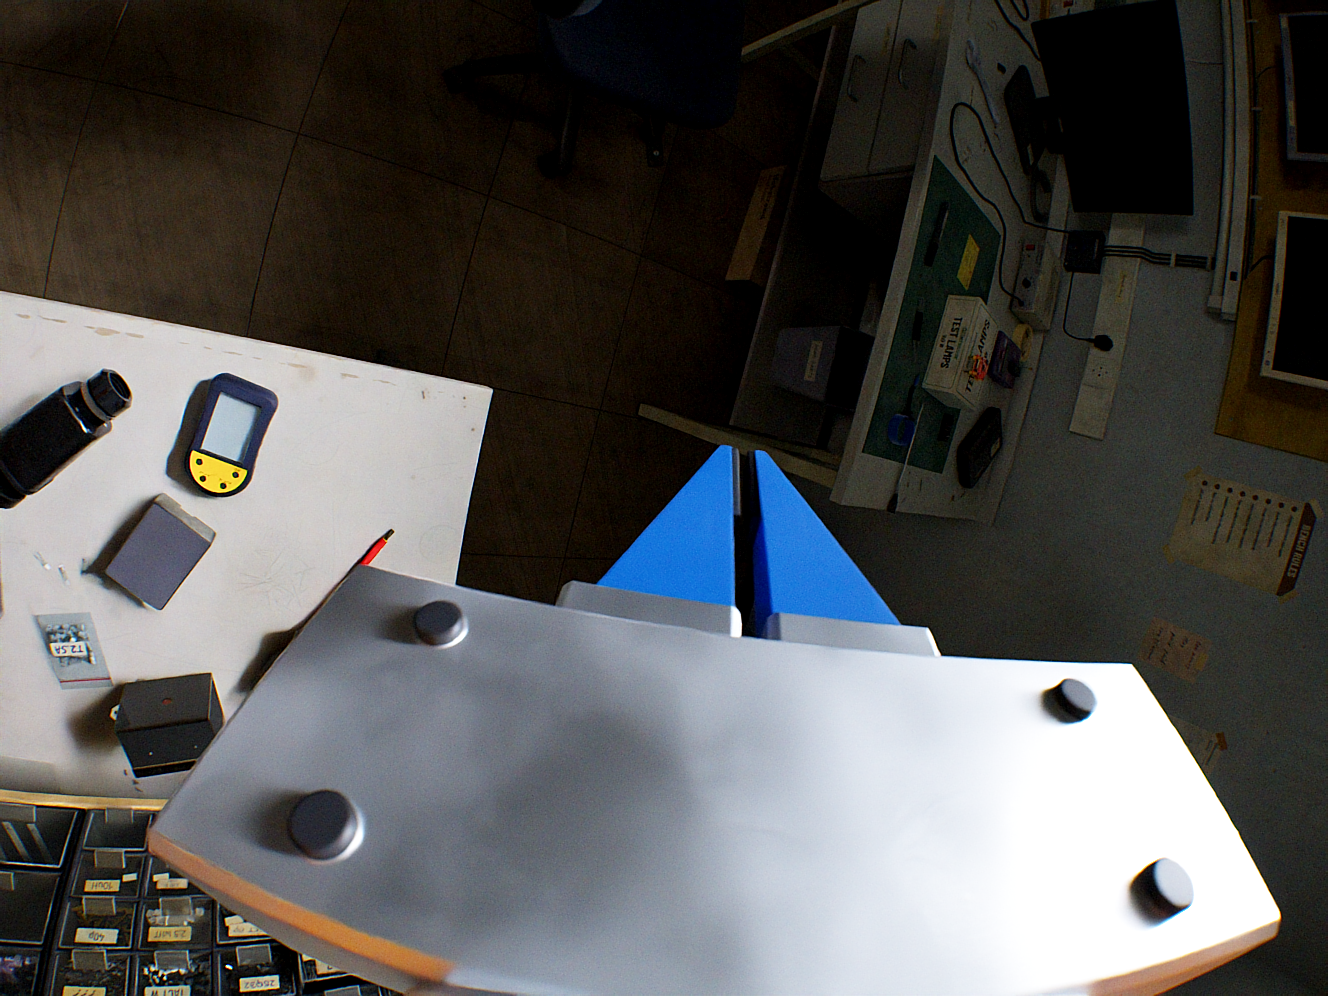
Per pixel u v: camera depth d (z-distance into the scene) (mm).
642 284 1440
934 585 1414
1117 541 1037
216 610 418
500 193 1155
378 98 937
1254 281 805
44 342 283
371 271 1040
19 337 268
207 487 381
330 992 259
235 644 435
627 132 1289
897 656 61
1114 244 1072
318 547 470
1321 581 657
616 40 776
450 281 1147
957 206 911
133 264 747
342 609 56
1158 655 911
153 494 366
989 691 56
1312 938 447
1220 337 881
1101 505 1081
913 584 1468
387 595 59
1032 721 52
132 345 332
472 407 533
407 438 501
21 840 240
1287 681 675
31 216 593
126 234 723
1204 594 857
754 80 1462
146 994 184
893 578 1525
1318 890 482
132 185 704
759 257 1500
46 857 253
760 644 61
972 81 865
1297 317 651
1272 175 752
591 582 1595
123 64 616
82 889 234
